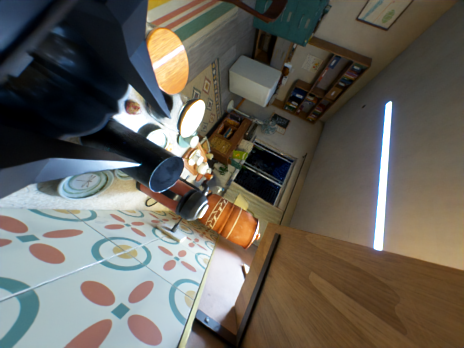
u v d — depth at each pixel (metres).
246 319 0.227
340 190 1.557
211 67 1.655
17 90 0.164
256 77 2.008
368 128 1.667
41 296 0.138
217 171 2.556
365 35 1.898
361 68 2.038
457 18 1.292
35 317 0.123
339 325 0.107
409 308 0.080
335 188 1.657
